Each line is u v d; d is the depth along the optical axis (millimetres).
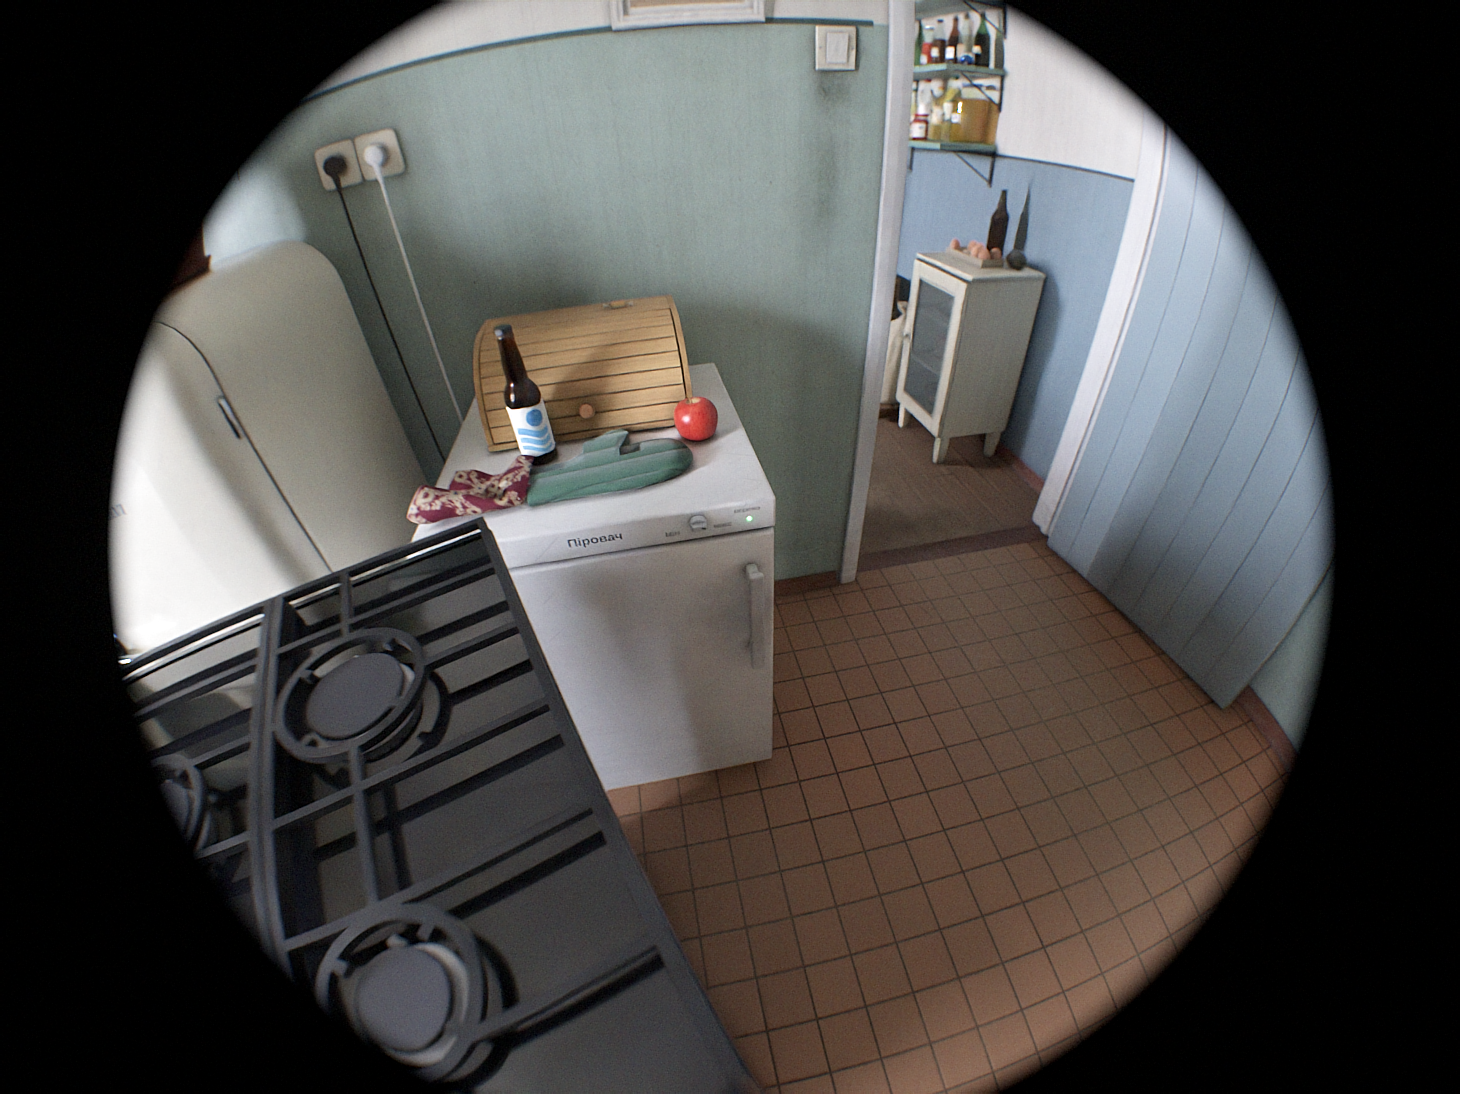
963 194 2272
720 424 982
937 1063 839
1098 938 967
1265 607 1162
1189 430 1284
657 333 949
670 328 955
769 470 1498
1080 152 1571
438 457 1293
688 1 806
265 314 707
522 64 833
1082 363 1818
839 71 924
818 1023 920
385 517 1022
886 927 1046
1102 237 1594
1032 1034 847
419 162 900
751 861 1173
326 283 885
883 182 1063
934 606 1730
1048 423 2060
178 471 592
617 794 1313
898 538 2001
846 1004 942
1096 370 1582
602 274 1101
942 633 1642
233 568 699
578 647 929
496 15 766
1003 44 1719
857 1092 817
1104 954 939
